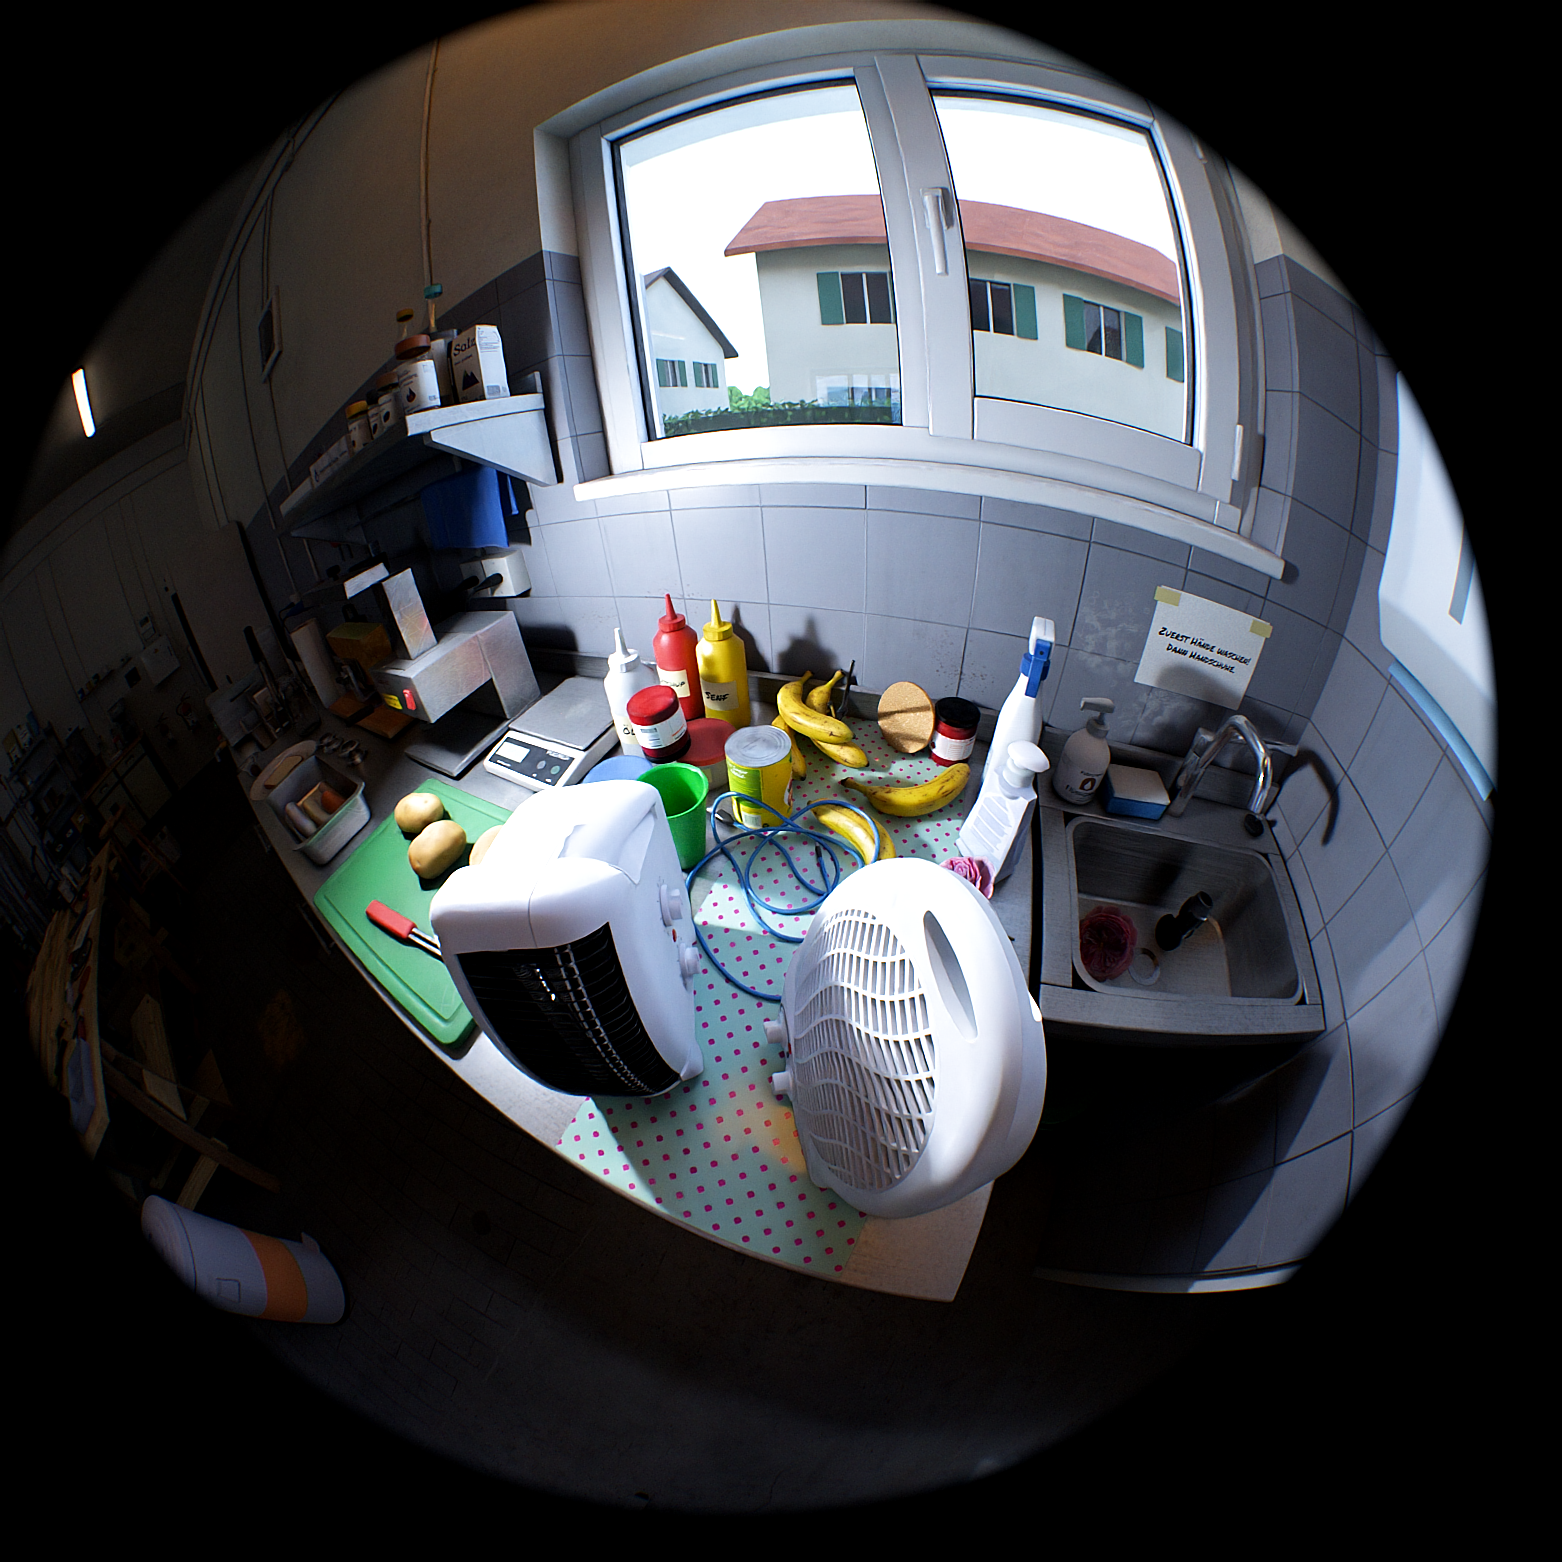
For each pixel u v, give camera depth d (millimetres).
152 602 1937
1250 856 396
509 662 758
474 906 202
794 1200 245
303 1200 530
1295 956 252
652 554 732
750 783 516
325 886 506
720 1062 348
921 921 199
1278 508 257
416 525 925
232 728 1157
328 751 832
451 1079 1019
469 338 453
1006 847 423
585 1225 714
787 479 552
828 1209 235
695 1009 391
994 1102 128
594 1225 716
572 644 942
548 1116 308
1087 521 423
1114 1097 616
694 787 514
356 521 929
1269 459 245
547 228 400
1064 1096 583
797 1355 410
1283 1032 196
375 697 964
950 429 483
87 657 1228
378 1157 758
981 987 153
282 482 1109
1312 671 306
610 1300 543
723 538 665
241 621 1759
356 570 794
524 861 237
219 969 1165
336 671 1033
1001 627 563
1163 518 352
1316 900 264
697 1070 318
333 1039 1052
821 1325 476
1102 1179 478
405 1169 751
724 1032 371
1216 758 475
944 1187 130
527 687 810
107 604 1365
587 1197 779
